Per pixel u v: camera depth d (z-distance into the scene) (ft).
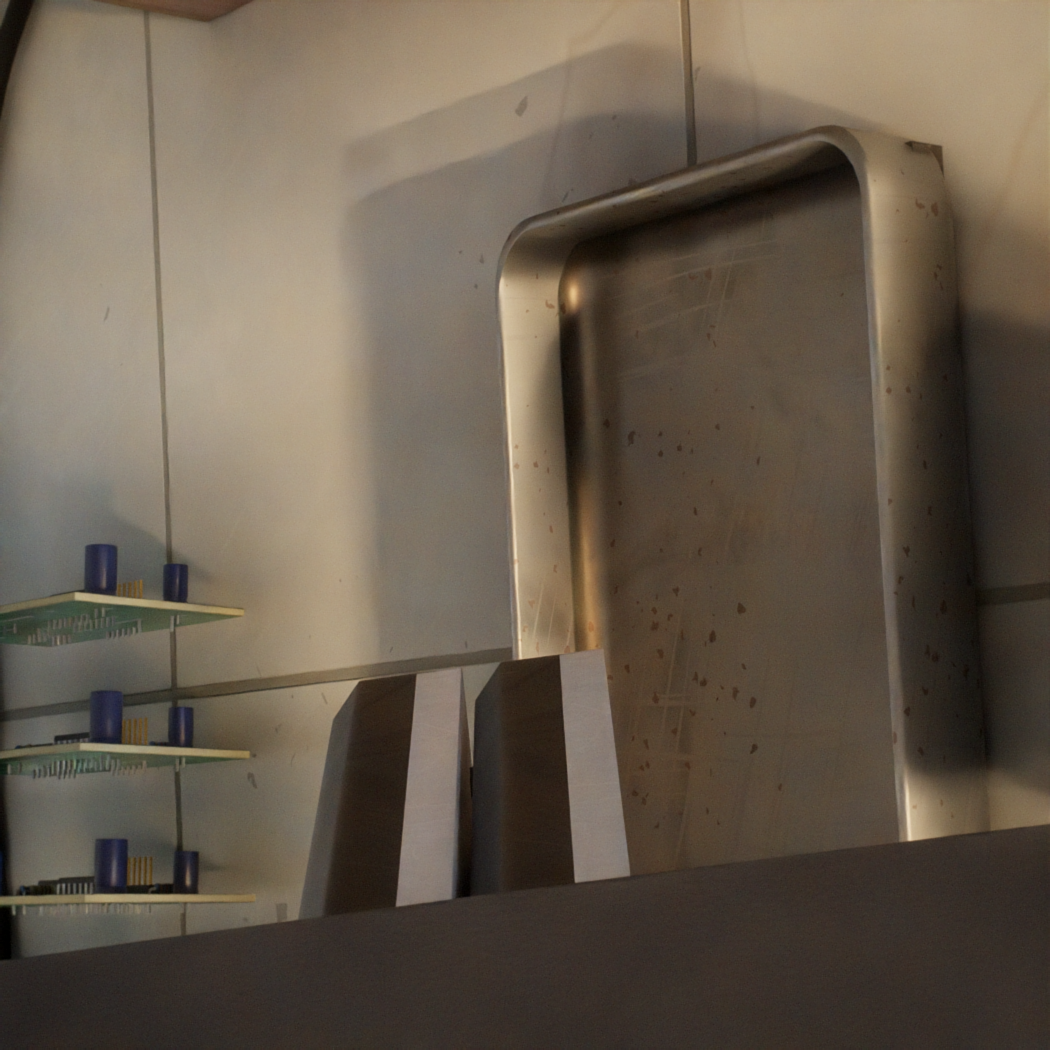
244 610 2.144
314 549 2.073
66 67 2.355
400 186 1.995
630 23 1.806
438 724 0.527
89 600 1.999
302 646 2.084
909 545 1.520
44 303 2.381
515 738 0.514
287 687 2.098
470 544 1.929
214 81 2.182
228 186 2.166
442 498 1.954
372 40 2.023
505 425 1.764
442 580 1.953
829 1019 0.318
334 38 2.059
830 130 1.548
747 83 1.722
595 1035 0.321
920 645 1.520
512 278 1.775
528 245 1.768
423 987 0.335
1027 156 1.551
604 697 0.529
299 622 2.087
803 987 0.325
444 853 0.464
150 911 2.098
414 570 1.978
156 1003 0.340
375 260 2.018
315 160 2.077
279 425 2.110
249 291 2.143
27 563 2.400
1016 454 1.554
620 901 0.348
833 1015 0.319
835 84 1.664
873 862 0.349
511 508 1.760
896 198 1.539
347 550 2.041
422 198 1.975
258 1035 0.330
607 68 1.823
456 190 1.945
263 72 2.130
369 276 2.023
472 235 1.931
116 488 2.290
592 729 0.513
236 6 2.145
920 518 1.530
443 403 1.954
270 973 0.343
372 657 2.016
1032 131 1.549
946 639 1.537
